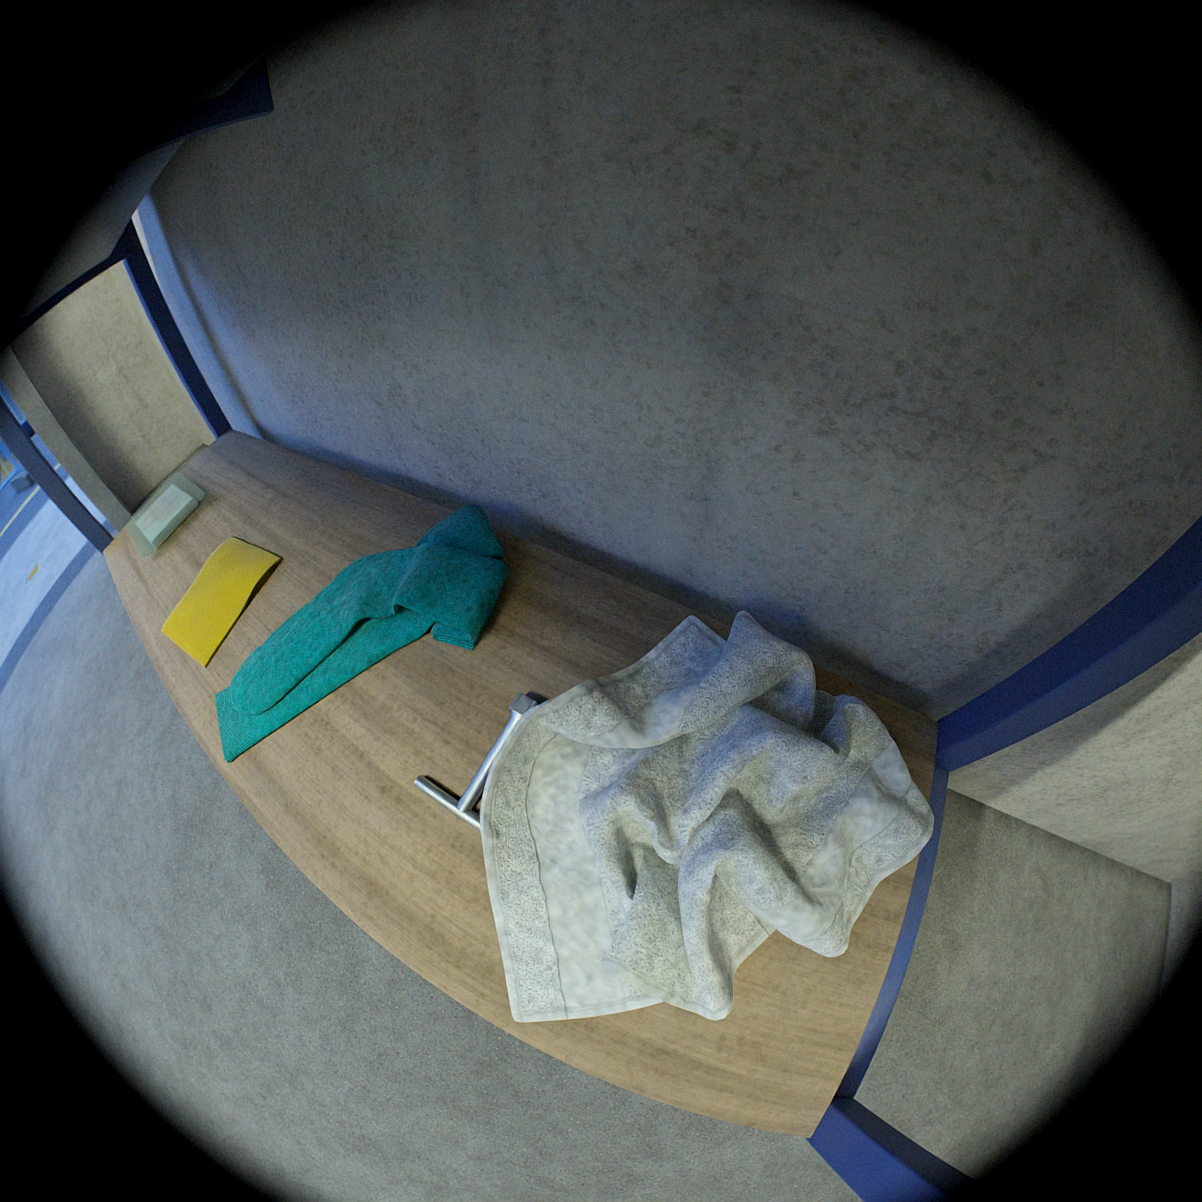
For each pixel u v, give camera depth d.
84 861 0.330
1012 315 0.127
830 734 0.285
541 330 0.287
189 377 0.503
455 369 0.357
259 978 0.327
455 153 0.178
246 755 0.301
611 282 0.234
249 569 0.408
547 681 0.356
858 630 0.374
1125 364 0.096
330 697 0.339
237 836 0.431
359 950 0.378
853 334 0.191
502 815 0.281
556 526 0.486
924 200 0.111
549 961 0.235
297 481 0.515
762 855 0.226
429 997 0.357
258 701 0.317
